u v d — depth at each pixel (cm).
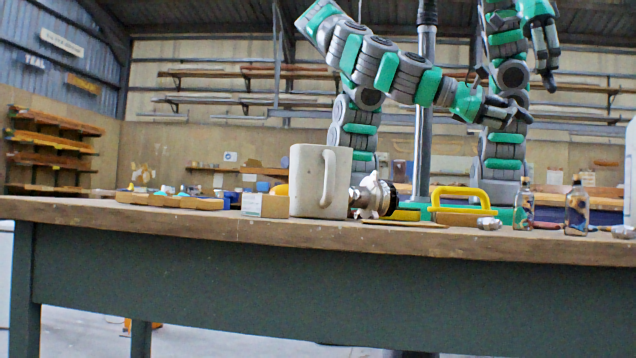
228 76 1199.9
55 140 969.9
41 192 970.8
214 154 1215.4
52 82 1018.6
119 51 1241.1
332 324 84.4
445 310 81.9
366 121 149.5
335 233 81.7
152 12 1188.2
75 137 1074.1
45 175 981.0
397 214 123.7
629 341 77.1
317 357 295.2
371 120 149.9
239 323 86.7
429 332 82.0
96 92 1152.7
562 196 261.5
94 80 1169.7
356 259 84.7
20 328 92.0
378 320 83.4
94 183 1155.1
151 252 89.9
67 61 1065.7
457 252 78.8
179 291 88.6
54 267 92.6
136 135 1249.0
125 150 1250.5
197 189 1181.5
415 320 82.5
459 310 81.6
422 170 160.6
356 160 151.3
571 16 1034.1
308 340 84.8
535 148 1110.2
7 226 287.6
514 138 143.4
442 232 79.5
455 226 103.2
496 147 145.6
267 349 304.5
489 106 99.0
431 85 99.8
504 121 101.0
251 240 83.6
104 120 1182.5
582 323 78.5
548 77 91.6
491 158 145.7
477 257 78.3
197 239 88.8
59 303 91.9
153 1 1112.1
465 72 1107.2
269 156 1195.7
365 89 143.7
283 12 1118.9
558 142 1103.6
